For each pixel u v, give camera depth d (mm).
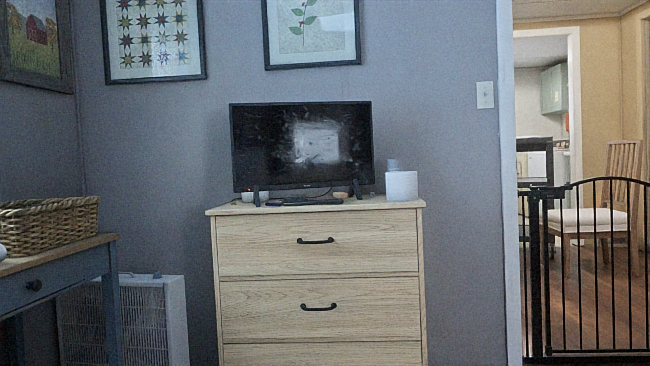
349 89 1975
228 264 1643
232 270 1643
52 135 1900
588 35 4293
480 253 1965
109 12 2034
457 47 1930
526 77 6951
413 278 1593
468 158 1949
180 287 1771
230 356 1659
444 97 1945
